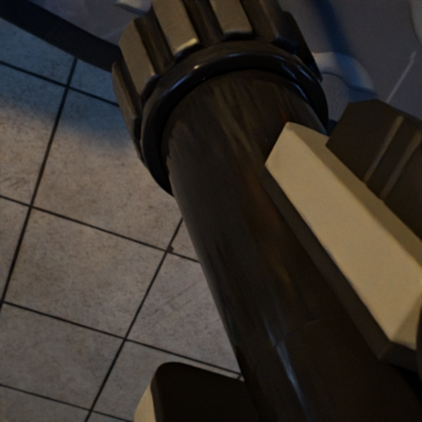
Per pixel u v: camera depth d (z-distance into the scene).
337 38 0.185
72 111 0.918
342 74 0.191
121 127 0.928
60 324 1.155
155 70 0.106
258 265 0.079
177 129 0.101
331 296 0.073
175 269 1.070
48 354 1.200
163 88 0.103
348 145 0.070
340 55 0.188
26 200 1.008
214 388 0.089
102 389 1.246
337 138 0.073
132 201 0.999
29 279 1.099
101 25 0.187
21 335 1.175
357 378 0.066
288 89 0.101
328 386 0.067
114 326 1.150
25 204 1.013
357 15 0.181
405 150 0.061
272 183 0.074
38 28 0.193
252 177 0.087
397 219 0.058
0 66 0.886
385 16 0.181
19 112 0.924
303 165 0.069
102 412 1.285
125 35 0.116
